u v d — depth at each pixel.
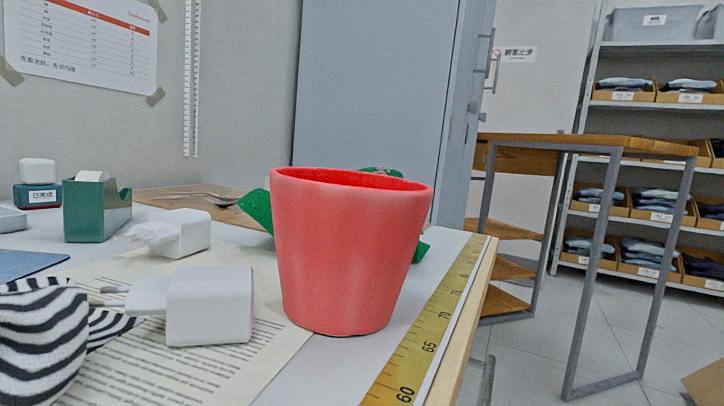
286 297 0.235
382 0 0.889
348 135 0.966
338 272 0.210
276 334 0.222
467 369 1.507
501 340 1.771
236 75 0.824
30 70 0.487
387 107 0.913
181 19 0.678
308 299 0.221
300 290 0.222
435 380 0.195
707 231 2.420
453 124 0.899
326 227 0.202
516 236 1.910
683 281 2.507
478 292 0.322
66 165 0.544
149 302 0.190
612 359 1.696
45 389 0.138
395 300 0.240
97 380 0.169
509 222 2.547
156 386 0.169
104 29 0.561
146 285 0.200
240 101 0.847
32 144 0.502
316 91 0.991
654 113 2.800
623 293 2.600
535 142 1.499
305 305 0.223
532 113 2.414
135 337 0.205
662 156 1.501
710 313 2.382
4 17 0.455
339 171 0.294
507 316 1.983
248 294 0.200
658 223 2.524
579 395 1.390
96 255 0.322
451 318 0.267
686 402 1.431
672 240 1.464
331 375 0.190
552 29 2.315
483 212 1.755
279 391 0.174
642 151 1.432
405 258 0.225
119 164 0.615
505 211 2.552
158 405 0.157
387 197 0.199
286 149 1.041
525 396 1.373
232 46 0.800
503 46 2.450
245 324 0.202
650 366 1.668
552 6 2.303
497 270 2.017
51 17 0.498
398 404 0.172
